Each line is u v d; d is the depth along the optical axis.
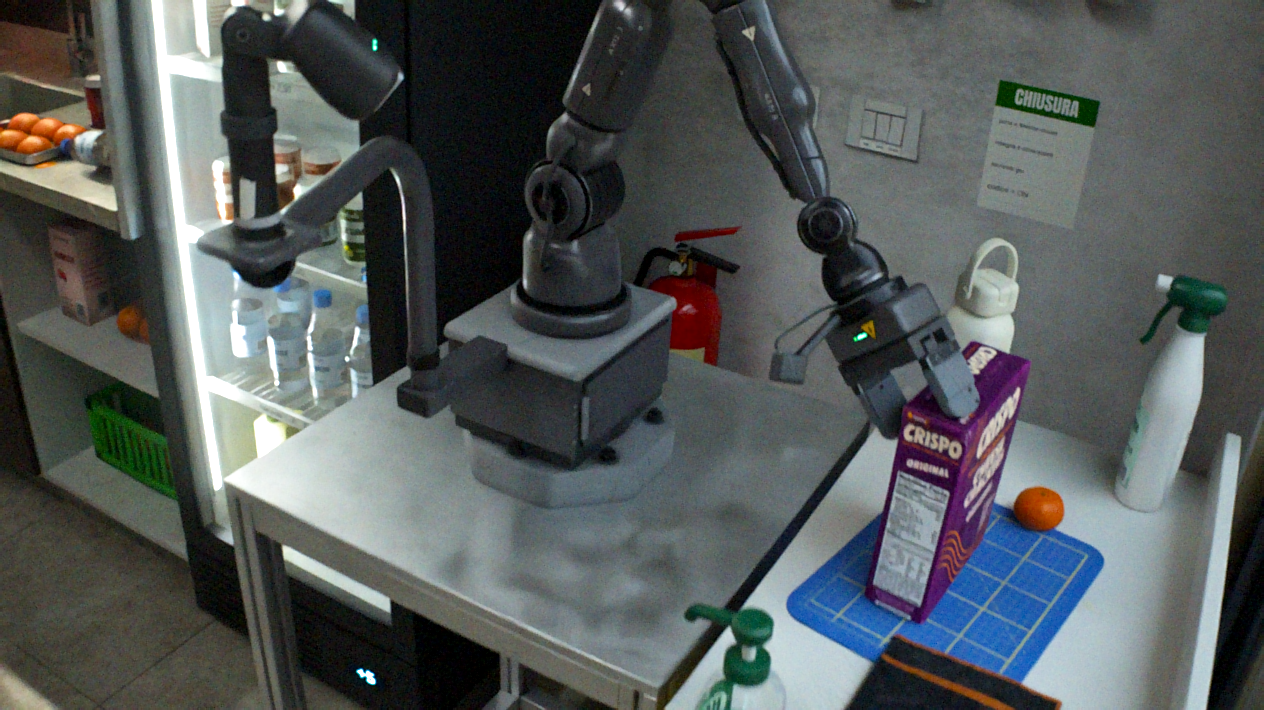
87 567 2.328
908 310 0.899
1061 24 1.514
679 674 1.008
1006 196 1.652
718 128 1.855
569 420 1.133
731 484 1.244
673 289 1.867
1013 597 1.032
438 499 1.187
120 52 1.656
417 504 1.177
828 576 1.050
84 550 2.378
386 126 1.441
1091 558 1.090
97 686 2.026
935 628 0.990
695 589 1.082
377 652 1.924
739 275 1.946
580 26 1.779
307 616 1.997
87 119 2.256
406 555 1.101
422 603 1.092
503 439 1.198
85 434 2.510
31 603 2.210
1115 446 1.714
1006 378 0.973
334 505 1.165
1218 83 1.436
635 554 1.125
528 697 1.920
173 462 2.035
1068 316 1.675
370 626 1.907
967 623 0.997
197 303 1.947
